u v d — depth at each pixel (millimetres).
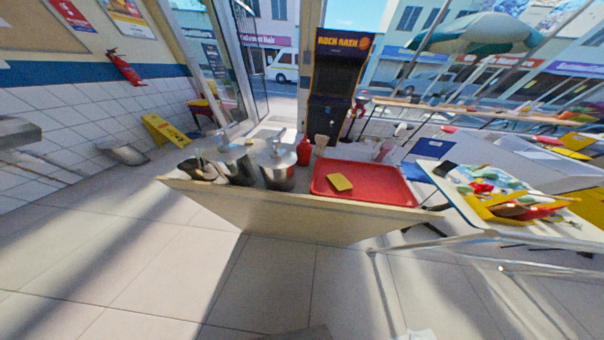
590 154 2409
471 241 475
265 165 372
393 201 499
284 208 540
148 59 1797
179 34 1243
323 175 587
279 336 712
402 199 510
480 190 811
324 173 599
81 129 1411
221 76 1829
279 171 388
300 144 561
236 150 417
